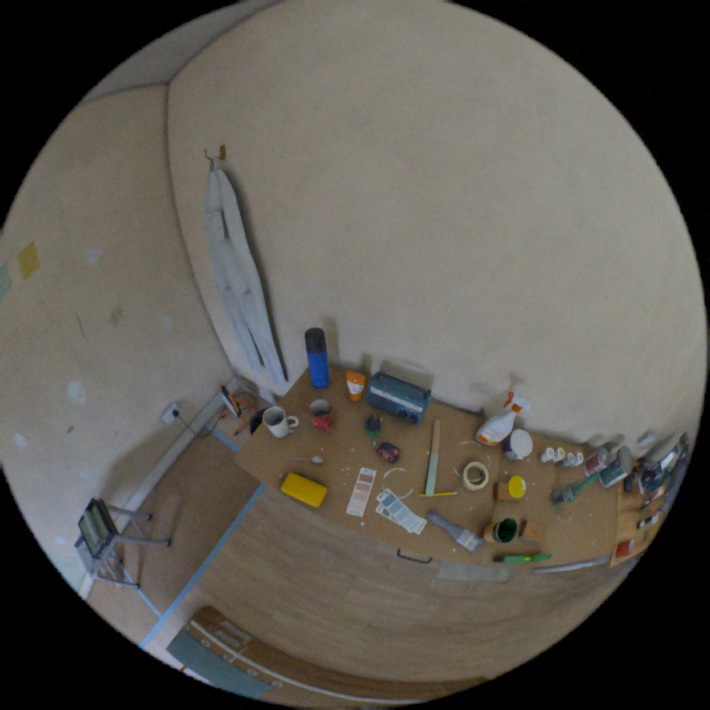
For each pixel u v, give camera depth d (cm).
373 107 29.9
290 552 86.9
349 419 77.2
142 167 48.6
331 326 85.0
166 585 43.9
